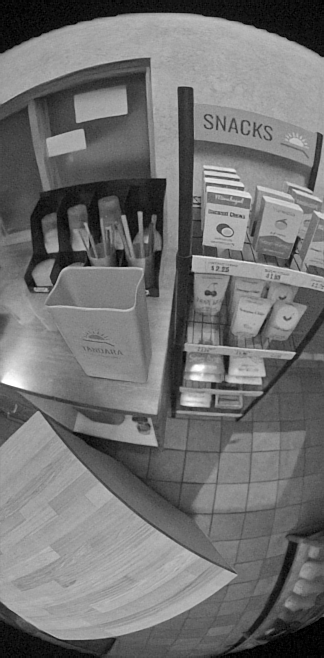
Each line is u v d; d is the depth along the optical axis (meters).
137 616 0.183
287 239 0.426
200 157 0.568
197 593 0.241
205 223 0.441
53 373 0.595
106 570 0.291
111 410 0.557
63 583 0.242
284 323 0.654
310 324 1.377
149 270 0.692
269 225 0.411
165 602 0.225
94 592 0.237
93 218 0.701
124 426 1.287
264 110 0.356
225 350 0.723
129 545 0.340
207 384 1.270
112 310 0.358
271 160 0.514
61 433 0.552
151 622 0.165
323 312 0.527
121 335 0.410
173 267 0.809
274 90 0.265
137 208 0.730
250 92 0.307
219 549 0.894
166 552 0.328
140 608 0.208
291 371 1.555
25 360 0.618
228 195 0.376
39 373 0.595
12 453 0.452
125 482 0.702
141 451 1.307
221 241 0.470
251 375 0.940
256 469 1.193
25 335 0.669
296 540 0.724
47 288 0.747
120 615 0.182
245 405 1.443
